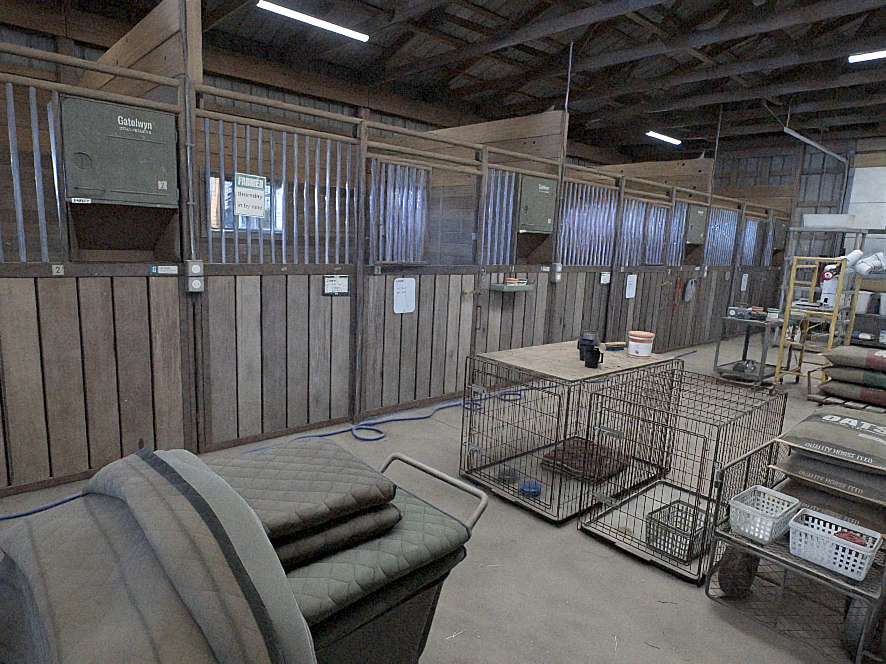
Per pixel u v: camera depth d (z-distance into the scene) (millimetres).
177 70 3243
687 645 2087
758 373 6031
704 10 7994
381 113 8397
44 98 5530
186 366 3449
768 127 9617
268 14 6495
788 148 10710
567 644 2060
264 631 968
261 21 6658
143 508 1077
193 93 3223
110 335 3142
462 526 1470
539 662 1965
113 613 970
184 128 3220
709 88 10280
